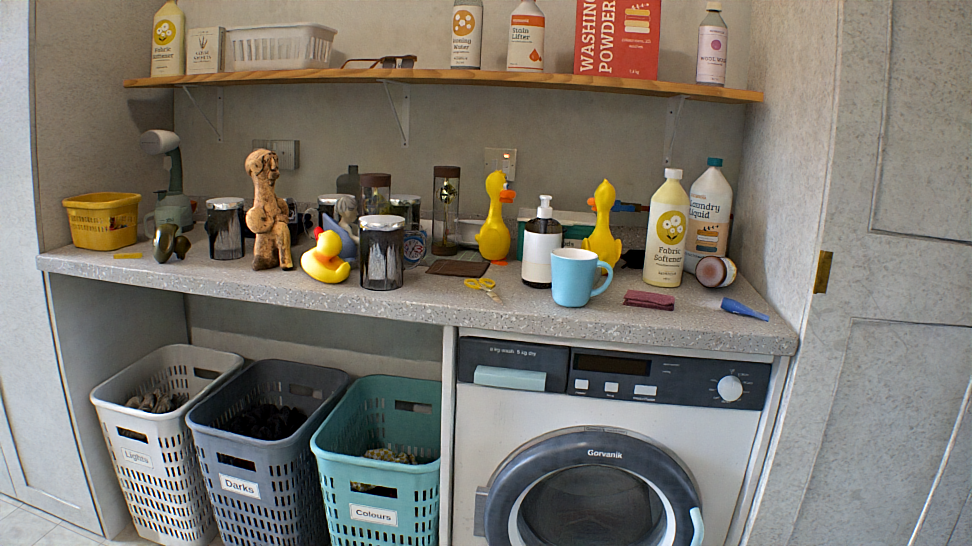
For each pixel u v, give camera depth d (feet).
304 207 5.507
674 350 3.379
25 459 4.711
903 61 2.616
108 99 4.567
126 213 4.473
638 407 3.517
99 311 4.671
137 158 5.100
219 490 4.404
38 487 4.780
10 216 3.978
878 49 2.610
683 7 4.561
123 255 3.959
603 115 4.904
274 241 3.889
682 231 3.849
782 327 3.222
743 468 3.500
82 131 4.304
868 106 2.696
